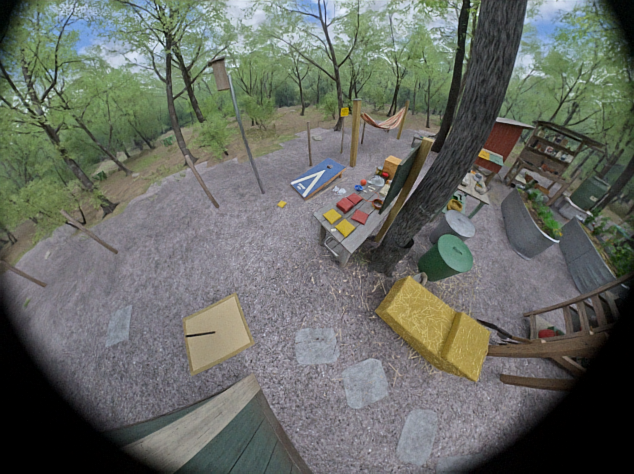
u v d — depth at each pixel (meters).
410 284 0.914
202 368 0.430
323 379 0.499
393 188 0.748
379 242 1.671
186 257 1.401
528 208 0.981
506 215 1.373
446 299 0.866
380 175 1.813
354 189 1.618
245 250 1.629
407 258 1.404
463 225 1.122
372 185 1.664
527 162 1.679
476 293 0.775
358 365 0.572
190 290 1.046
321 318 0.968
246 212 2.241
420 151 0.867
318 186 2.592
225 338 0.719
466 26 1.640
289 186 2.862
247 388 0.342
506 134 1.481
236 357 0.596
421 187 0.801
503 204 1.602
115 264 0.920
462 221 1.167
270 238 1.815
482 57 0.302
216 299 1.036
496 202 1.796
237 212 2.235
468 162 0.513
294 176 3.179
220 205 2.372
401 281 1.022
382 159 3.734
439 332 0.509
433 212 0.751
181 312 0.808
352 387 0.422
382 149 4.344
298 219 2.115
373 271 1.346
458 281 0.973
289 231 1.922
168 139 6.593
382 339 0.730
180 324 0.701
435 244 1.119
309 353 0.691
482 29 0.247
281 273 1.389
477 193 1.179
